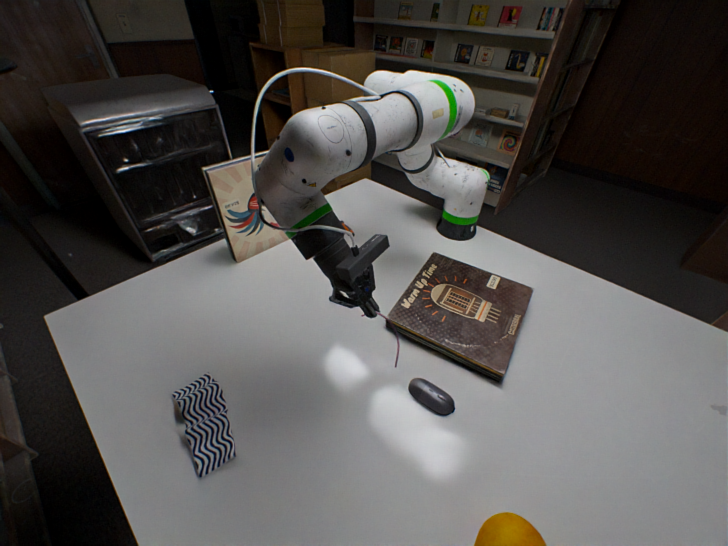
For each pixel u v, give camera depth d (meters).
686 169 2.890
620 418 0.684
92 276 2.035
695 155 2.809
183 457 0.603
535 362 0.786
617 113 3.030
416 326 0.806
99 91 1.728
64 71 2.329
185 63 2.790
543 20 1.925
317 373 0.746
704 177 2.836
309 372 0.747
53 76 2.301
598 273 2.200
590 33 2.424
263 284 0.970
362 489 0.572
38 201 2.526
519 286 0.894
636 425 0.674
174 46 2.679
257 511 0.543
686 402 0.717
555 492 0.577
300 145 0.430
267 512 0.543
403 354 0.793
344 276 0.531
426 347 0.811
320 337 0.825
